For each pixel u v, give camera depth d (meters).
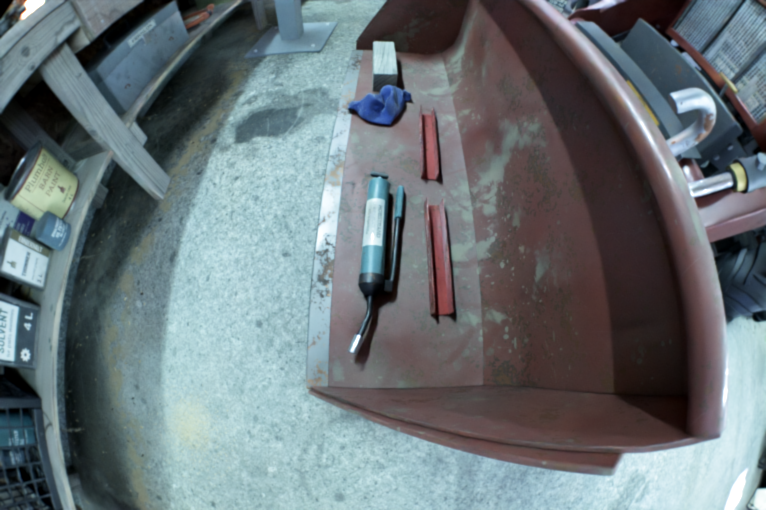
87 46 0.357
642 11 0.354
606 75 0.161
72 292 0.576
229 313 0.644
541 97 0.443
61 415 0.411
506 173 0.642
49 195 0.285
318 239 0.707
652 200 0.228
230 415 0.567
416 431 0.263
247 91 0.894
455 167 0.800
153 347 0.585
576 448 0.146
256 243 0.706
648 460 0.588
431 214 0.752
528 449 0.174
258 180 0.765
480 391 0.514
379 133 0.832
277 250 0.706
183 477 0.484
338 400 0.454
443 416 0.308
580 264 0.382
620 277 0.293
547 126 0.442
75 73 0.211
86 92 0.273
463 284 0.694
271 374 0.613
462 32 0.852
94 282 0.604
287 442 0.566
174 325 0.613
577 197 0.383
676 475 0.556
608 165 0.301
